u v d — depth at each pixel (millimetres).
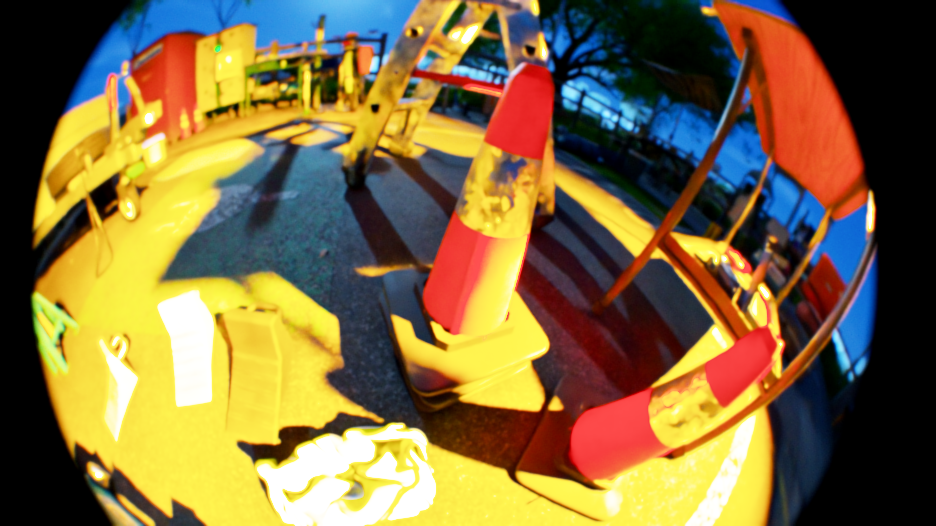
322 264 476
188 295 235
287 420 246
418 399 308
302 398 277
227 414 209
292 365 308
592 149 2409
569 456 252
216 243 445
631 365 417
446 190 849
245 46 1521
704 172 248
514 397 345
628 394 363
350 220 612
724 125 180
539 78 139
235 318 244
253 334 255
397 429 254
